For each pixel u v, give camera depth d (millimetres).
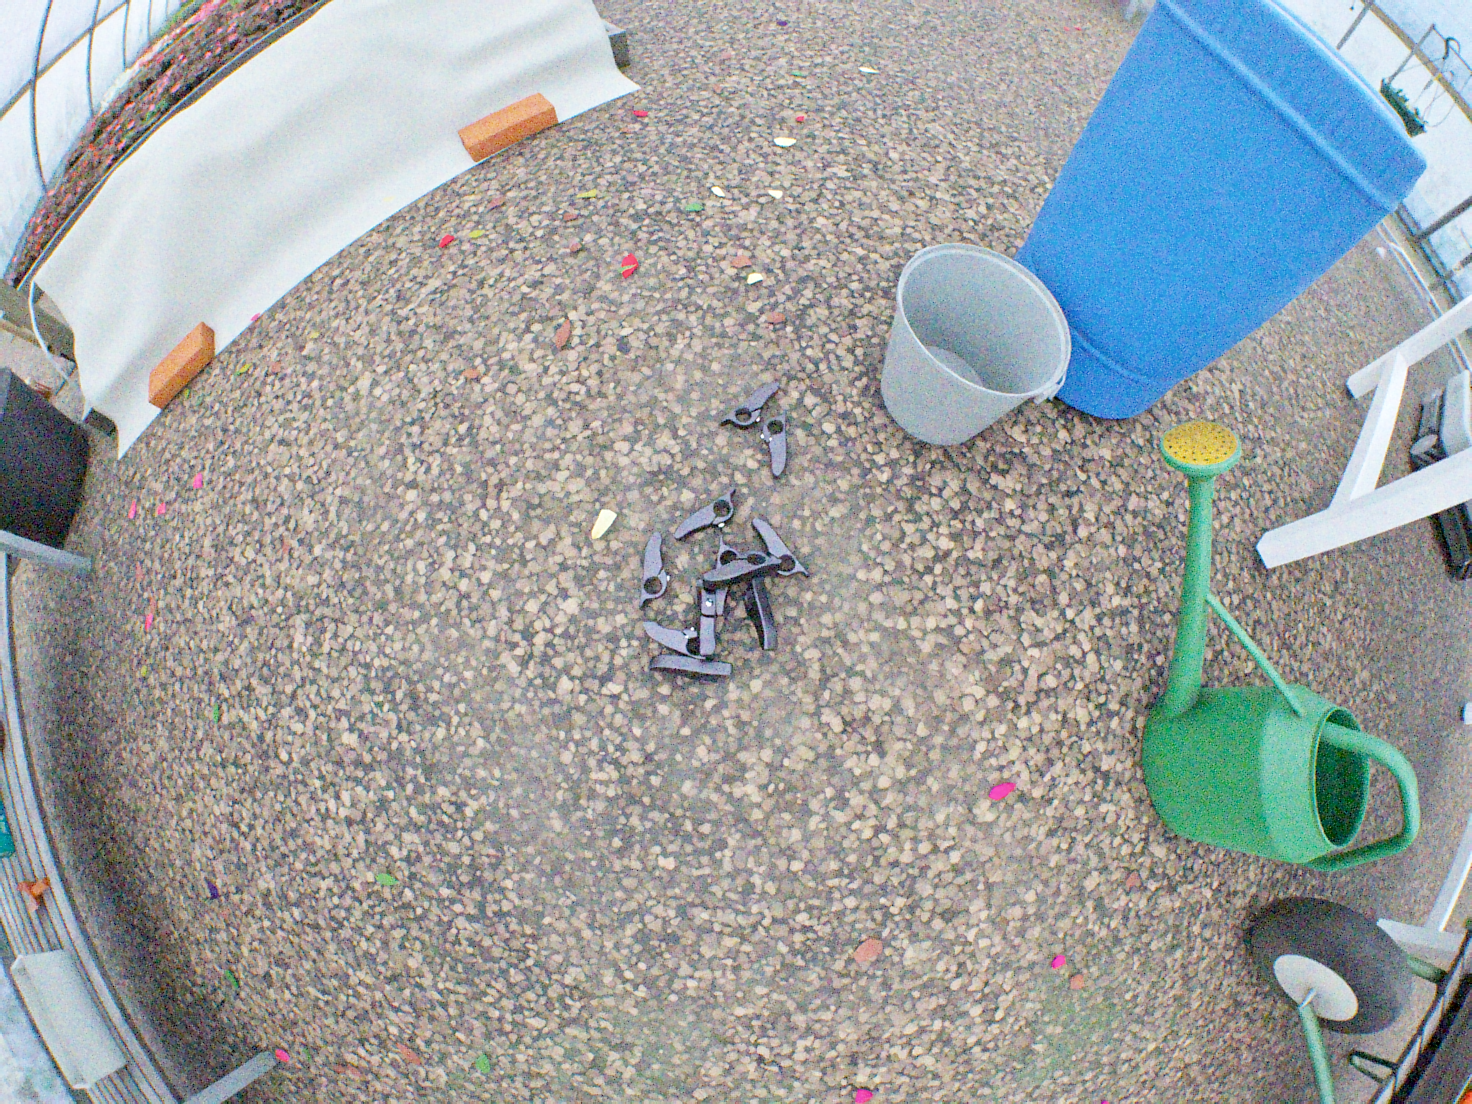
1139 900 593
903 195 863
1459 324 397
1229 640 683
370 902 588
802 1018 568
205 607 679
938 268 622
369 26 610
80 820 554
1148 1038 526
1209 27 213
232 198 667
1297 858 377
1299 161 233
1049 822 628
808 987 580
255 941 551
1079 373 685
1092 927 587
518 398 757
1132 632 687
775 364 771
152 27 2209
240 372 783
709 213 842
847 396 761
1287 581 706
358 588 692
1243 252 358
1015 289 614
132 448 752
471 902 598
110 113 1147
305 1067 493
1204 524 429
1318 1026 306
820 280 809
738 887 614
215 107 535
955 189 874
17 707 379
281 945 555
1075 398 730
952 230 845
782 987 580
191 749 622
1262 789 410
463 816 626
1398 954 227
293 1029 513
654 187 858
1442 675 648
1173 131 328
